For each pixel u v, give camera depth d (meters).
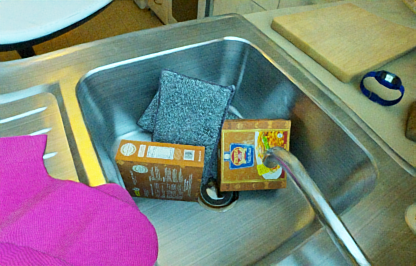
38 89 0.371
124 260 0.234
